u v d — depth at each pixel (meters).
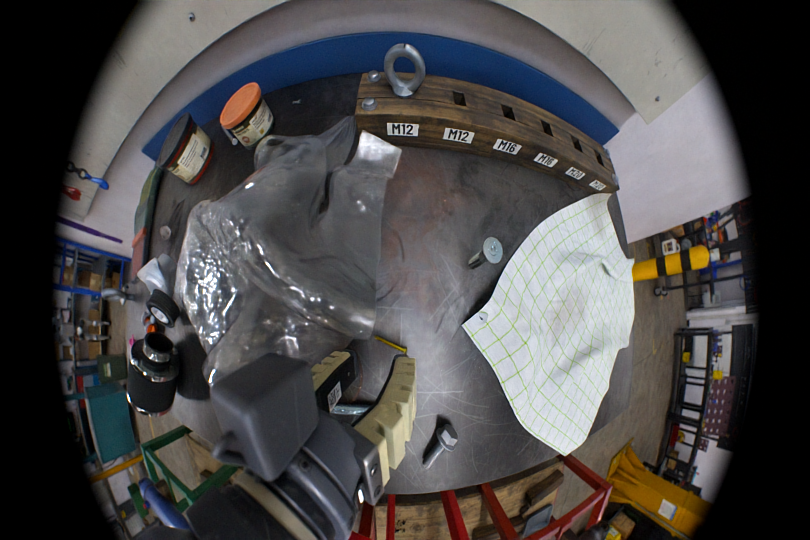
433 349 0.189
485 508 0.730
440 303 0.194
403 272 0.195
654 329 1.185
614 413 0.192
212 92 0.158
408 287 0.194
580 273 0.195
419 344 0.189
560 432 0.184
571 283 0.204
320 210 0.197
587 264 0.189
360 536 0.187
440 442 0.158
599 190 0.213
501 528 0.502
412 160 0.210
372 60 0.206
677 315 1.301
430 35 0.171
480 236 0.205
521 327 0.170
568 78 0.173
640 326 1.160
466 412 0.184
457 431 0.181
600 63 0.102
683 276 1.432
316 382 0.097
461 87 0.177
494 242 0.150
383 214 0.201
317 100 0.215
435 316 0.193
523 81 0.207
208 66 0.119
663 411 1.087
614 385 0.197
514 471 0.178
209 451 0.649
